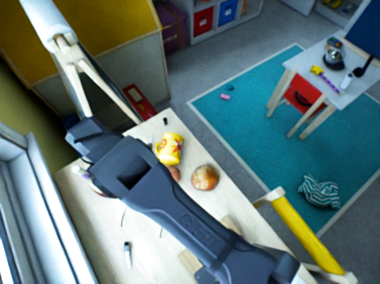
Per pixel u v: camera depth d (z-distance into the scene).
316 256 0.662
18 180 0.662
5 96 0.825
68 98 1.217
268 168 1.540
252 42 2.224
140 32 1.185
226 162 1.566
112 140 0.288
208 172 0.706
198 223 0.219
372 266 1.241
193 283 0.602
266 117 1.754
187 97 1.856
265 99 1.846
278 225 1.357
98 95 1.338
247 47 2.184
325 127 1.712
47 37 0.461
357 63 1.369
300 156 1.586
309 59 1.380
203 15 2.019
